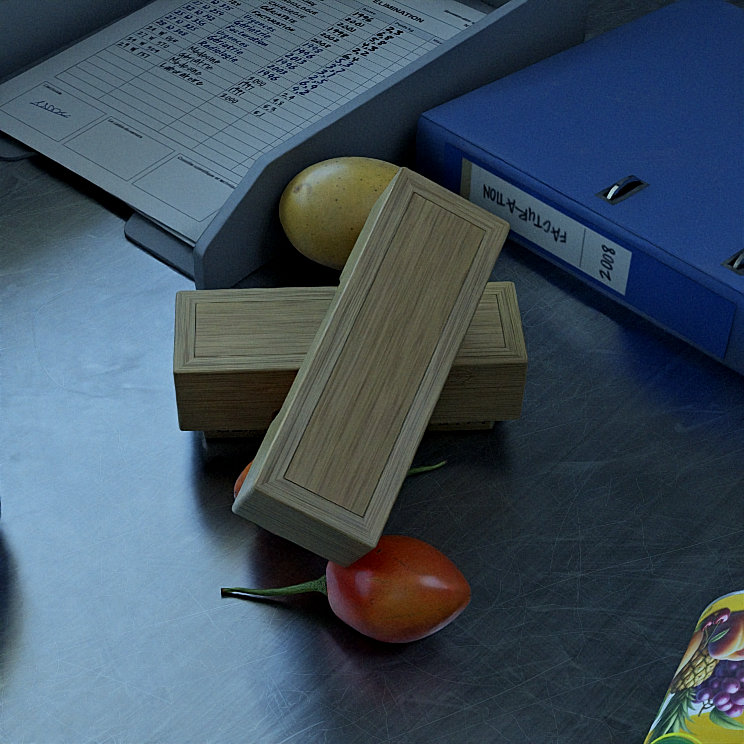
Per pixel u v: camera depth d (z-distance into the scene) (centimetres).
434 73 88.1
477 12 102.0
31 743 62.0
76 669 64.7
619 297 81.5
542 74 91.3
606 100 89.6
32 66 97.3
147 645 65.6
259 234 82.3
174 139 90.9
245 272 83.0
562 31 97.4
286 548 69.7
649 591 68.3
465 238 66.4
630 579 68.7
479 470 73.3
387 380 63.2
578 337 80.3
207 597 67.6
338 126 83.2
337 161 80.5
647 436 75.2
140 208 86.1
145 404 76.1
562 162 83.5
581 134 86.1
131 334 79.8
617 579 68.7
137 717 63.0
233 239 80.7
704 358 79.3
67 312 80.9
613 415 76.2
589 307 82.0
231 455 73.7
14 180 89.2
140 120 92.3
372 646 65.8
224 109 93.3
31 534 70.0
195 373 69.6
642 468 73.6
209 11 101.4
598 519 71.3
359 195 79.1
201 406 71.1
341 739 62.5
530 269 84.2
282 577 68.5
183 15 101.0
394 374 63.4
